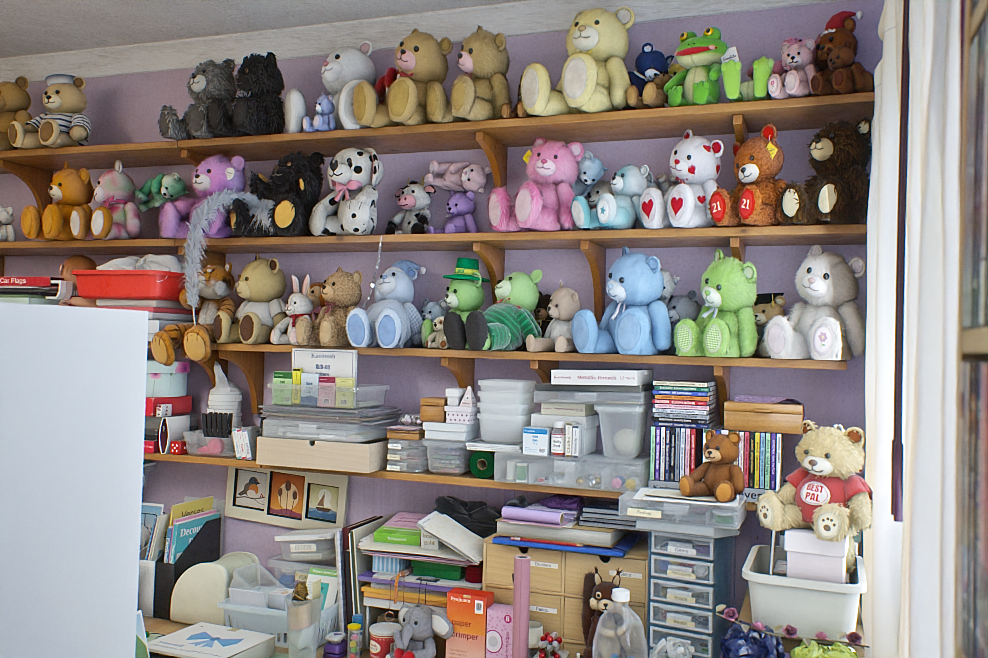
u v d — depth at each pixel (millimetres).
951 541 688
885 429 1402
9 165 2821
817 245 1998
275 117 2433
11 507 1169
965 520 574
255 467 2419
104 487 1311
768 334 1911
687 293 2184
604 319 2154
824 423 2125
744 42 2212
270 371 2668
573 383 2084
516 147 2413
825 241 2062
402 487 2506
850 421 2105
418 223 2380
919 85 1012
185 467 2766
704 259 2231
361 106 2266
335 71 2430
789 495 1621
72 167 2894
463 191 2464
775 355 1901
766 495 1594
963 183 606
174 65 2810
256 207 2443
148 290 2512
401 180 2532
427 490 2479
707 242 2132
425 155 2508
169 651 2098
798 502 1603
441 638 2227
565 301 2157
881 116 1426
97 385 1295
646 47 2152
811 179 1979
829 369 2124
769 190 1996
